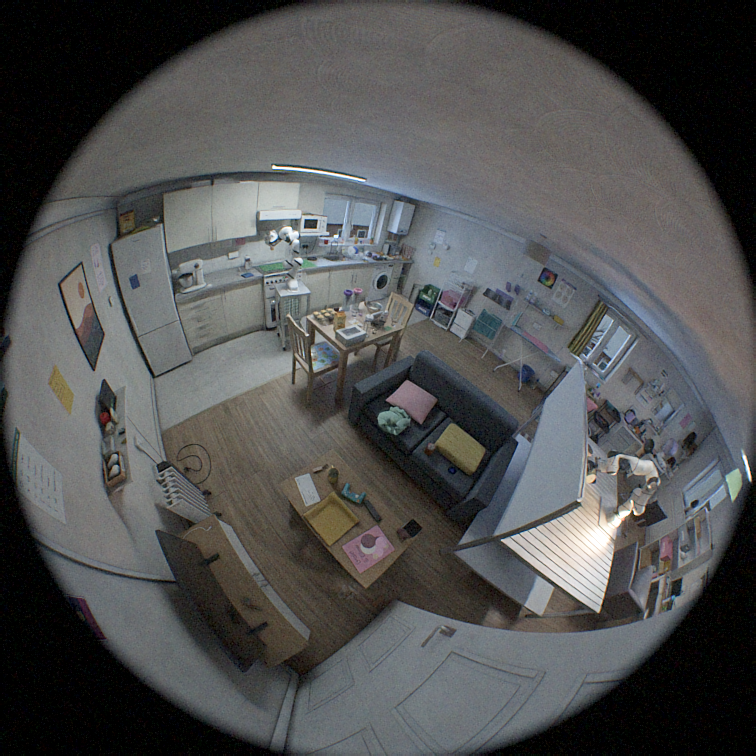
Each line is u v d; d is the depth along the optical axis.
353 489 1.459
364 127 0.477
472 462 1.713
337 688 0.377
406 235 4.515
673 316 0.532
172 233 1.465
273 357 2.788
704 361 0.391
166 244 1.632
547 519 0.725
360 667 0.527
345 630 0.969
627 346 2.365
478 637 0.379
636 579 0.704
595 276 1.889
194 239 1.730
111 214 0.690
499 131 0.277
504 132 0.271
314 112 0.351
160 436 1.551
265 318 3.011
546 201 0.629
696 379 0.893
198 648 0.259
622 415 2.530
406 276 4.976
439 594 1.278
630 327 2.144
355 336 2.048
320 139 0.651
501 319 3.892
